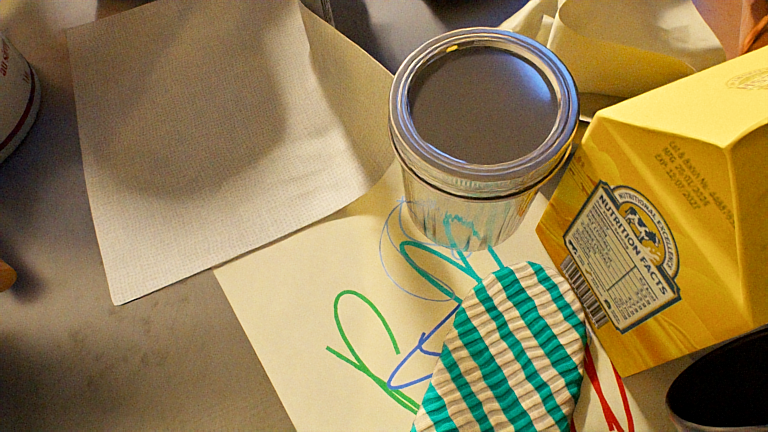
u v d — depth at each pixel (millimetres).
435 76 211
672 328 182
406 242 274
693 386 221
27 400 255
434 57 214
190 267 276
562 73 204
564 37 253
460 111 203
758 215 135
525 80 207
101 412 250
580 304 245
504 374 238
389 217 281
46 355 264
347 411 241
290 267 273
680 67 234
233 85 325
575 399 232
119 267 280
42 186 306
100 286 277
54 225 294
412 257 270
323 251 275
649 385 236
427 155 193
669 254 168
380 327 256
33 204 301
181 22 351
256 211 287
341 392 245
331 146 300
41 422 250
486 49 215
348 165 291
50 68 344
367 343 254
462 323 249
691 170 151
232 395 249
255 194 291
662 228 166
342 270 270
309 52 327
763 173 132
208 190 295
